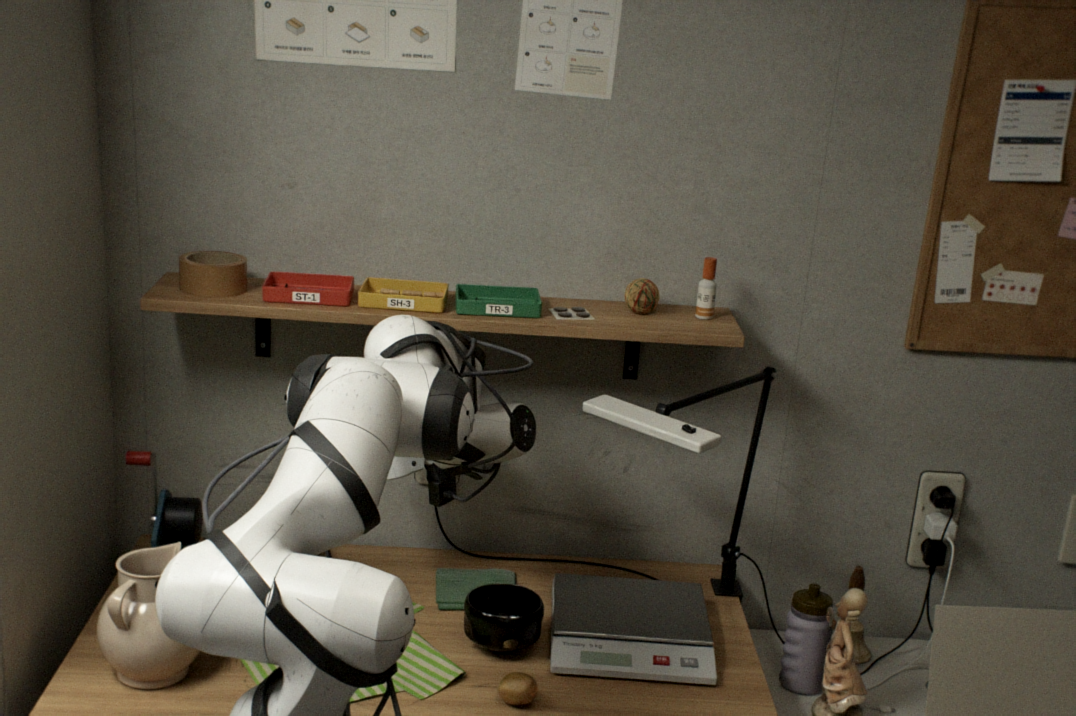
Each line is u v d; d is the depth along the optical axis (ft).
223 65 7.052
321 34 7.004
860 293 7.488
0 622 6.137
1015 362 7.631
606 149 7.211
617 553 7.985
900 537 7.972
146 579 6.155
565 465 7.798
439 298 6.976
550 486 7.840
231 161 7.210
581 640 6.803
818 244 7.395
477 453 6.668
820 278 7.457
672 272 7.433
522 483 7.831
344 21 6.985
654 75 7.092
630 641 6.828
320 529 4.730
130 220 7.307
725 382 7.645
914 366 7.630
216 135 7.166
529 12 6.981
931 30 7.045
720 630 7.212
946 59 7.093
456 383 5.299
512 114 7.146
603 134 7.186
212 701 6.276
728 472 7.825
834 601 8.104
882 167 7.265
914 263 7.438
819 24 7.024
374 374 4.986
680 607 7.131
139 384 7.606
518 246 7.375
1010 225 7.342
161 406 7.650
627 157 7.226
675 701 6.526
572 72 7.079
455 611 7.207
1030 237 7.365
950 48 7.075
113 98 7.102
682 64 7.076
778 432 7.748
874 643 8.048
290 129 7.159
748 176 7.269
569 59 7.058
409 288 7.275
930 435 7.766
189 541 7.359
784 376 7.639
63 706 6.179
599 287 7.455
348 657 4.421
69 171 6.698
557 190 7.278
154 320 7.487
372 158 7.212
